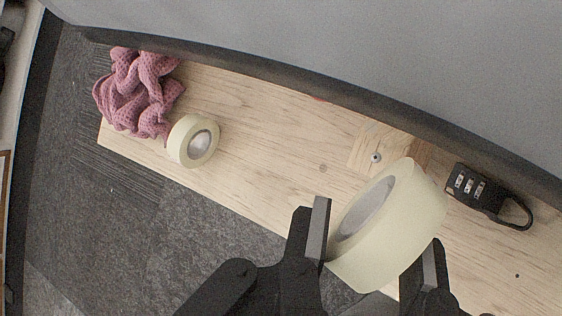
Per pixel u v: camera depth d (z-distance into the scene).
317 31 0.140
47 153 1.534
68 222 1.548
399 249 0.154
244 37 0.172
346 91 0.181
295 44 0.158
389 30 0.120
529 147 0.132
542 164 0.138
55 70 1.404
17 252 1.760
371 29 0.124
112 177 1.356
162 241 1.304
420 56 0.123
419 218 0.152
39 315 1.851
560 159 0.124
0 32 1.183
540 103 0.107
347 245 0.163
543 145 0.124
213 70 0.431
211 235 1.200
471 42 0.103
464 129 0.154
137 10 0.186
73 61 1.337
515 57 0.097
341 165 0.391
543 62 0.092
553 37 0.083
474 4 0.091
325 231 0.160
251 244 1.140
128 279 1.432
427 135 0.176
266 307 0.149
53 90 1.434
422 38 0.114
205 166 0.470
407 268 0.171
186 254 1.266
